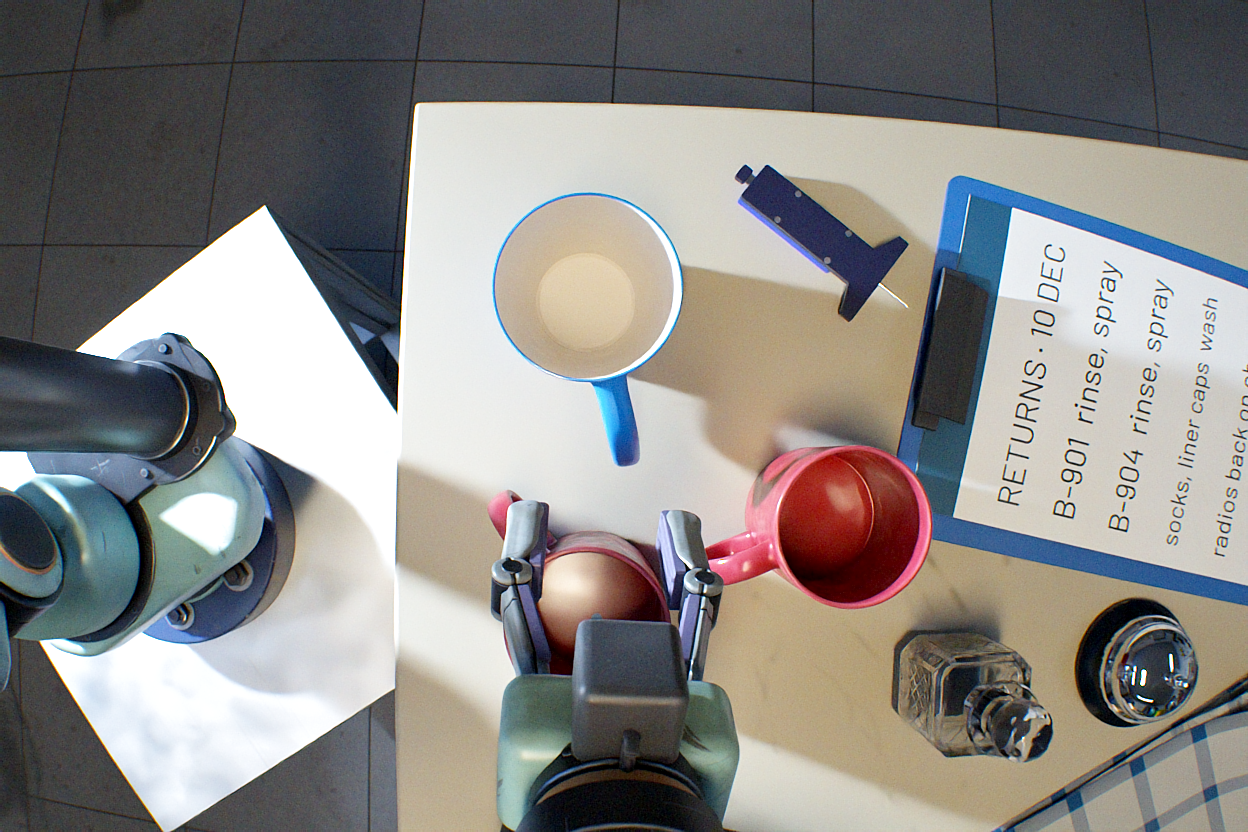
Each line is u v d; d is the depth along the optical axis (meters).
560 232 0.473
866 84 1.306
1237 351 0.537
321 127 1.285
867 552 0.516
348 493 0.693
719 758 0.192
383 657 0.687
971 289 0.521
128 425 0.431
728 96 1.300
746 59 1.304
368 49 1.293
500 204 0.536
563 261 0.525
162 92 1.284
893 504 0.487
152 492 0.508
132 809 1.224
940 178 0.543
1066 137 0.547
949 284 0.516
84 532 0.447
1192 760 0.518
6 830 1.214
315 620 0.687
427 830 0.515
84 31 1.287
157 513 0.507
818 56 1.306
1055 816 0.515
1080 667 0.522
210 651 0.684
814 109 1.302
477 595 0.524
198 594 0.622
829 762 0.522
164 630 0.639
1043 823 0.515
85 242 1.269
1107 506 0.530
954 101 1.308
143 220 1.273
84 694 0.679
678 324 0.535
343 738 1.239
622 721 0.178
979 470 0.529
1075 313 0.536
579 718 0.179
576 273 0.526
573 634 0.519
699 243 0.537
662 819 0.166
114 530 0.476
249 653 0.685
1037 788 0.524
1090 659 0.518
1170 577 0.530
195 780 0.677
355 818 1.232
